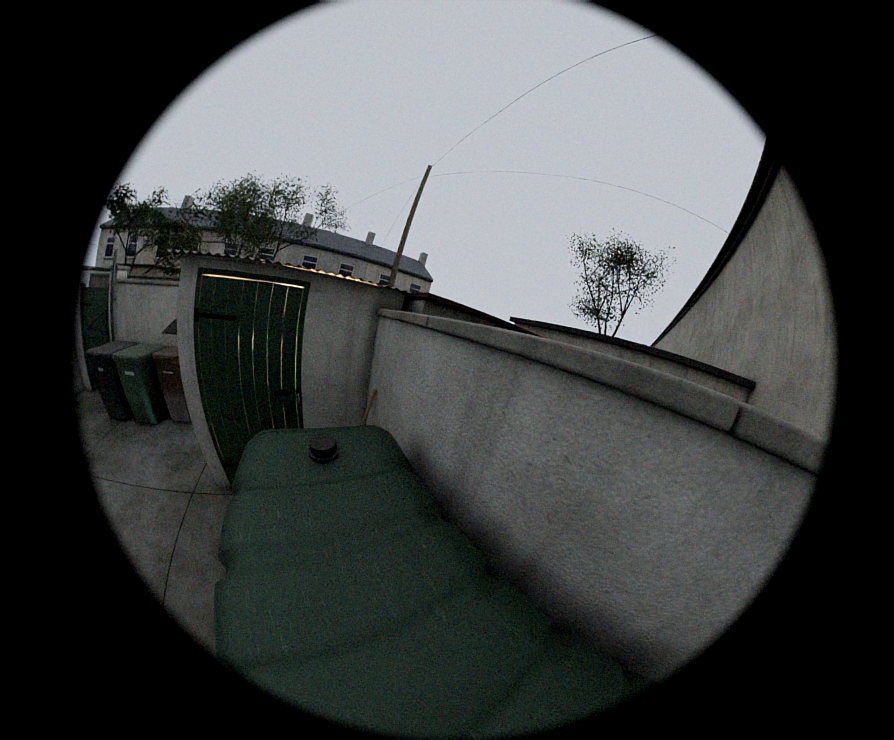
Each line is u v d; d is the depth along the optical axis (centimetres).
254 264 74.1
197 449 80.5
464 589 20.7
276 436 42.6
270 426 106.6
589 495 27.2
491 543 43.4
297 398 119.1
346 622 9.3
